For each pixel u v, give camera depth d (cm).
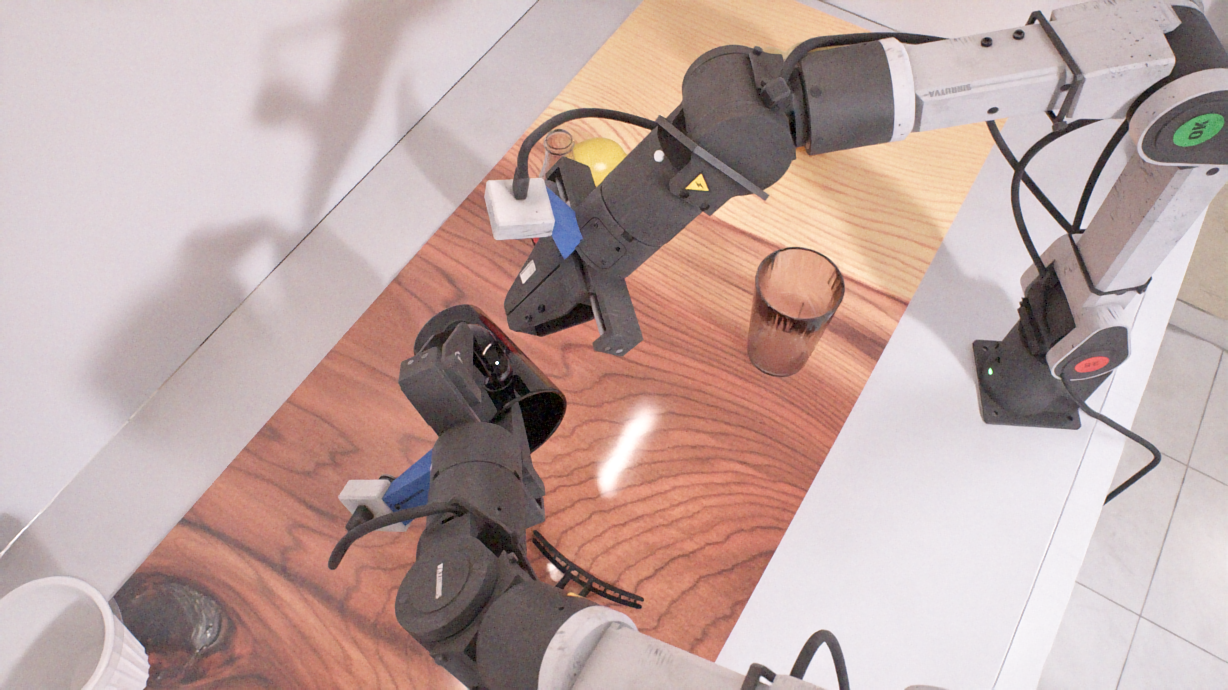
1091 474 82.4
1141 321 90.7
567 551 78.2
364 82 91.8
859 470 82.3
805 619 75.6
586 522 79.5
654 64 107.8
